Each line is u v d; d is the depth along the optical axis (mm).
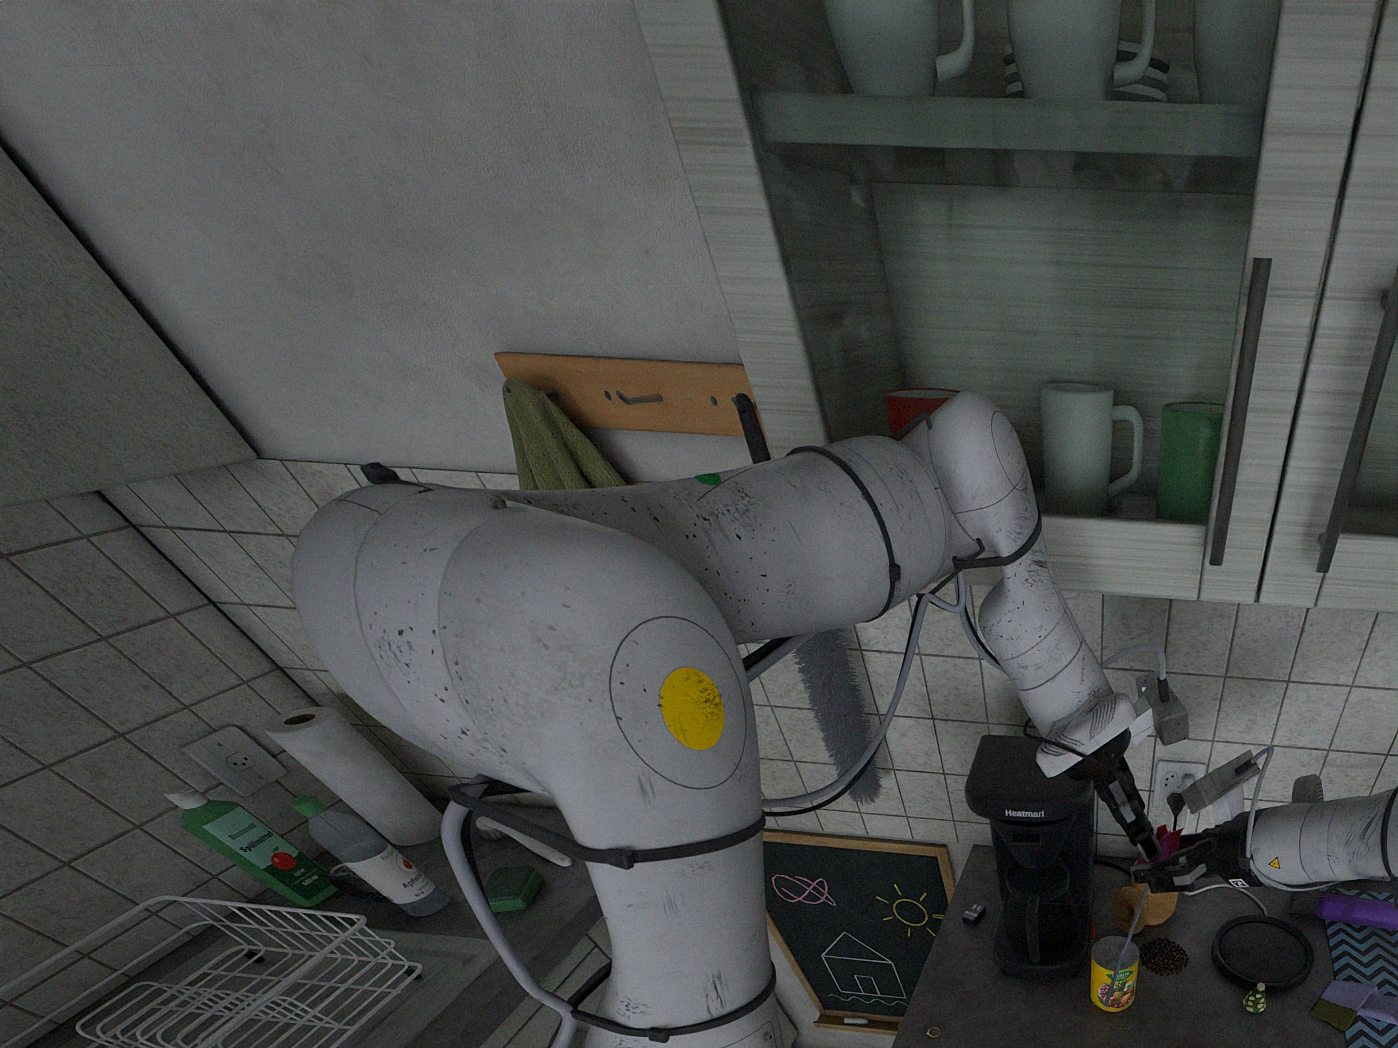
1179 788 1040
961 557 394
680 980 242
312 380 738
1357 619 813
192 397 737
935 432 341
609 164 582
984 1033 905
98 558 863
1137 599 823
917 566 323
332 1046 834
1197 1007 948
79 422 664
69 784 858
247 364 733
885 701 980
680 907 226
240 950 974
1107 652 882
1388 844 431
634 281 642
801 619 292
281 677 1054
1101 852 1180
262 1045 861
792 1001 1755
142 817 924
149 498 858
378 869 954
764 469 260
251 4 533
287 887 1004
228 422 767
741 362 683
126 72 570
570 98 554
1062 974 961
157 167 615
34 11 549
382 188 610
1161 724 494
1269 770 1003
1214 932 1057
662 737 193
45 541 821
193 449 742
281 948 982
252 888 1046
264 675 1034
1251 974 974
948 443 338
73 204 642
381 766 1072
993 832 912
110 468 686
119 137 602
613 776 187
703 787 213
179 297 691
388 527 161
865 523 283
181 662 945
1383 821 430
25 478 636
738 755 224
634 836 200
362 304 679
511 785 218
